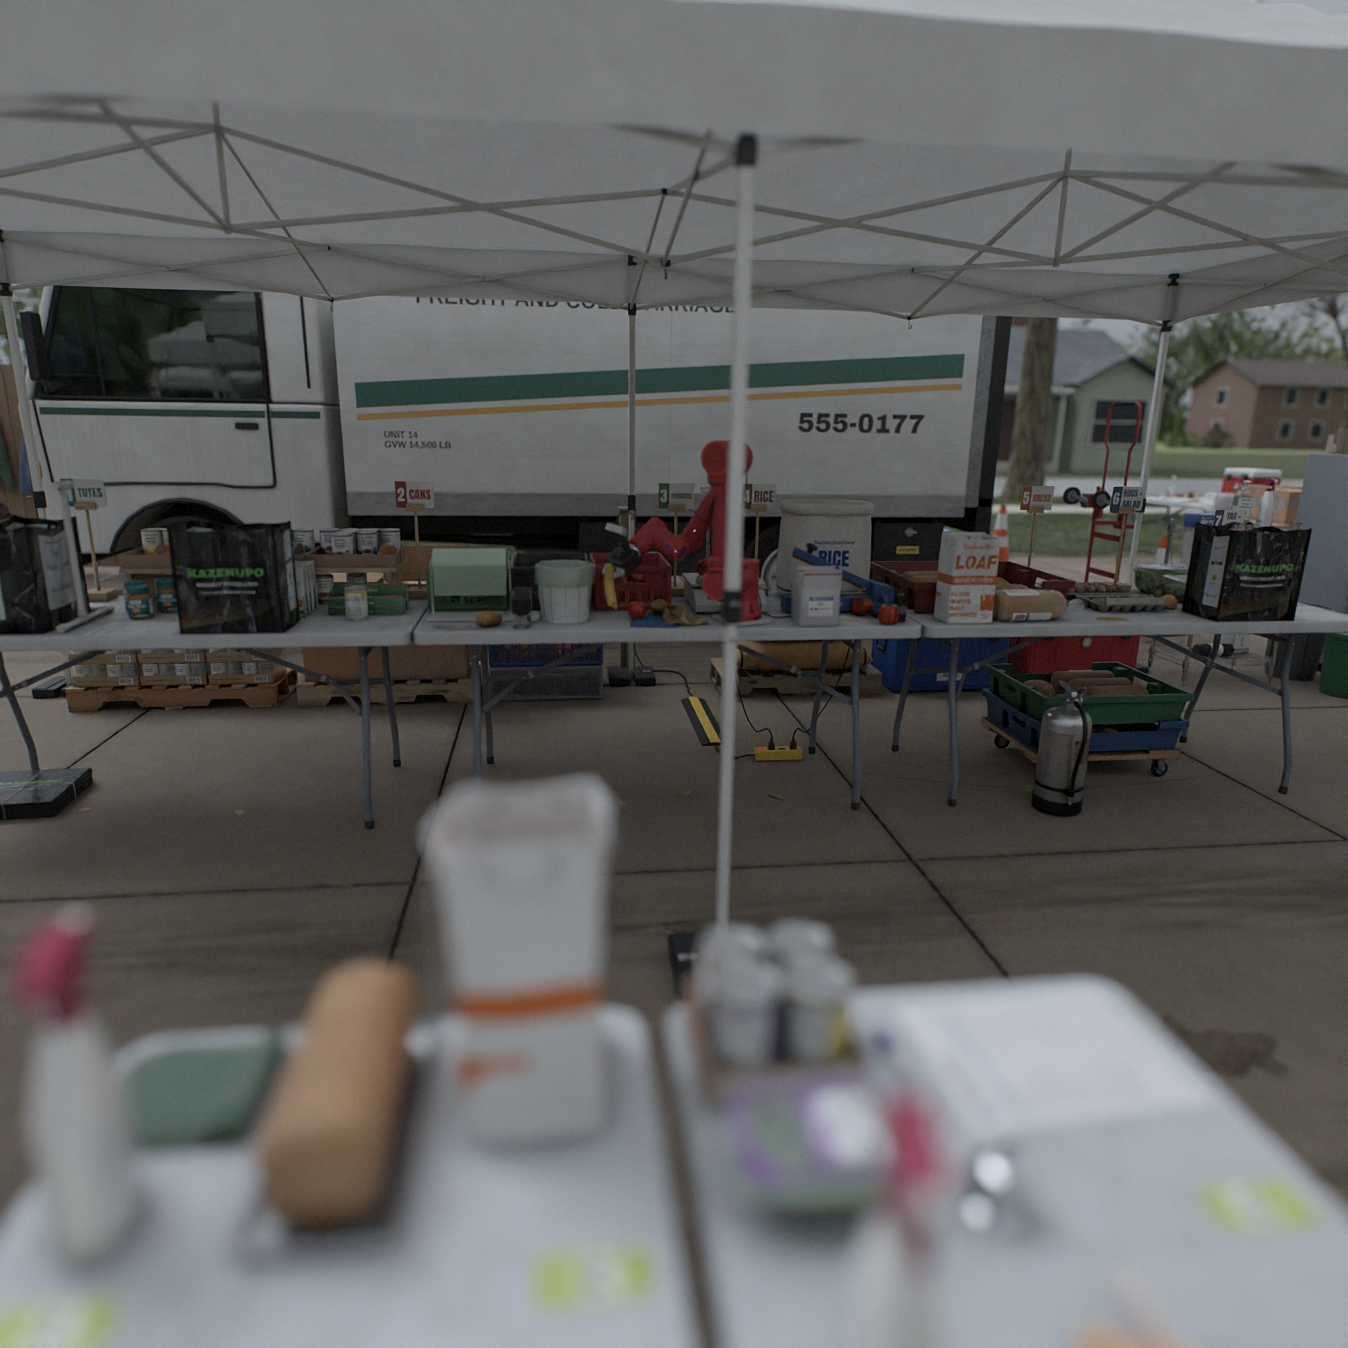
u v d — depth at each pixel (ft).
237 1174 2.950
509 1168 2.991
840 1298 2.564
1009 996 3.934
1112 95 6.696
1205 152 6.901
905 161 13.627
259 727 14.688
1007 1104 3.306
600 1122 3.131
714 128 6.416
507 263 15.586
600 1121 3.131
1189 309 16.708
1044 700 12.434
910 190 14.245
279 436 19.899
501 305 19.168
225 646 10.193
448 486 19.984
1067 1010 3.846
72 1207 2.557
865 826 11.423
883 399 20.680
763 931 9.025
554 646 16.050
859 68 6.453
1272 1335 2.479
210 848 10.566
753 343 20.008
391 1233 2.734
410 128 12.621
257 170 13.321
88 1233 2.591
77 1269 2.614
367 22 6.008
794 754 13.602
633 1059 3.511
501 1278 2.608
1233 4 9.821
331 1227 2.751
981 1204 2.852
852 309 16.509
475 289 15.628
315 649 15.695
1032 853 10.779
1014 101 6.630
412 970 8.296
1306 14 9.512
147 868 10.078
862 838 11.090
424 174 13.492
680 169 13.580
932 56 6.491
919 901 9.643
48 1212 2.566
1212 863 10.595
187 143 12.815
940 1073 3.459
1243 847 11.015
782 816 11.675
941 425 21.001
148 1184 2.906
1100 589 13.042
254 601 10.175
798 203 14.439
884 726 15.229
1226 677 18.596
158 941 8.687
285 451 19.993
